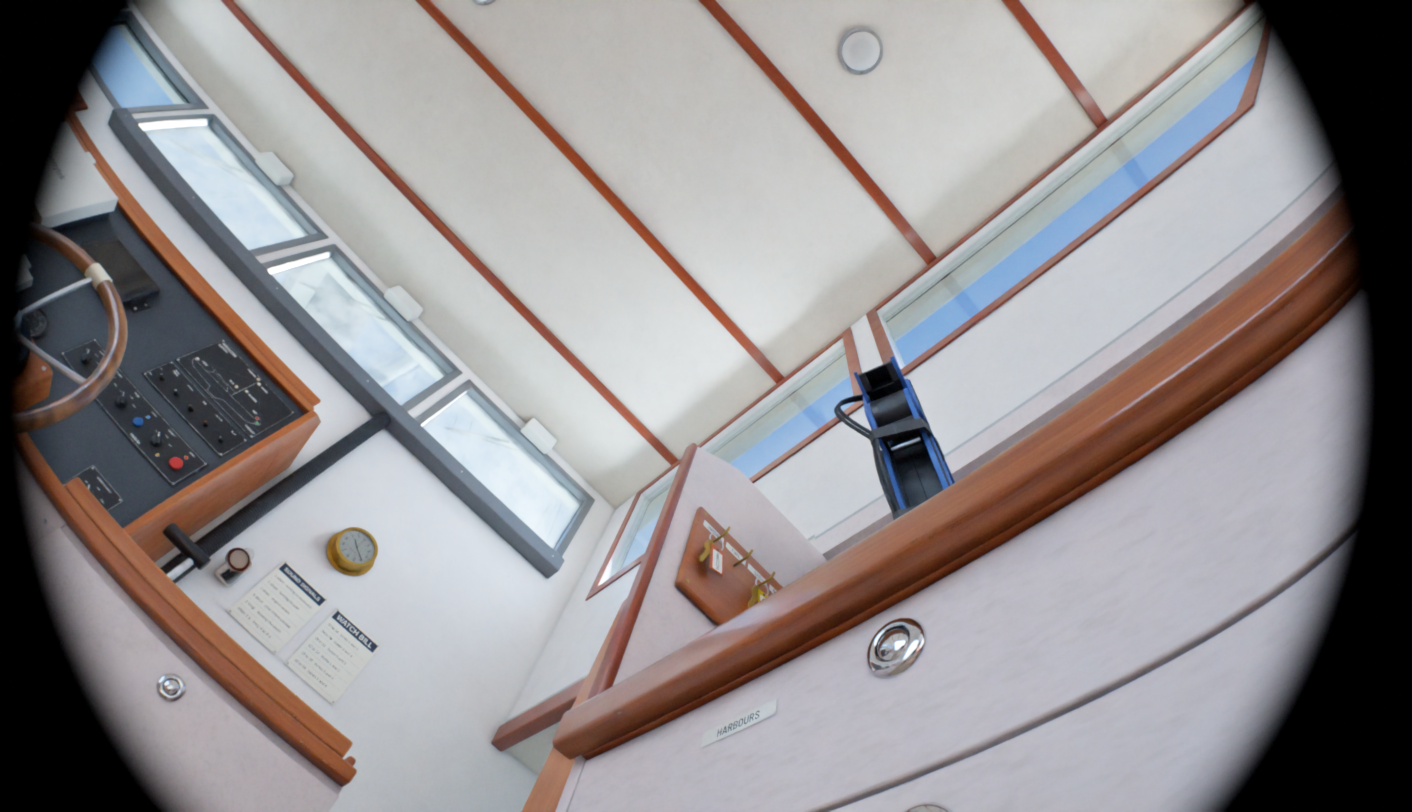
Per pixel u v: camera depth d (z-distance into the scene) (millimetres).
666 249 2196
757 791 338
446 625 1741
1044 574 308
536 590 2085
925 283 2024
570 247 2268
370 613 1587
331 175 2330
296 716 816
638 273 2259
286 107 2250
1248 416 274
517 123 2123
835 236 2077
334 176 2330
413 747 1441
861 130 1932
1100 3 1644
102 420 1070
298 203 2358
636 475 2613
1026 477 336
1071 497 333
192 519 1255
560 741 507
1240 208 935
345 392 1987
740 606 820
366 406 2003
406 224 2354
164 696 691
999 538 352
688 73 1960
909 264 2067
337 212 2389
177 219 1837
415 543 1839
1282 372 272
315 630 1441
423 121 2179
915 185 1965
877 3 1776
